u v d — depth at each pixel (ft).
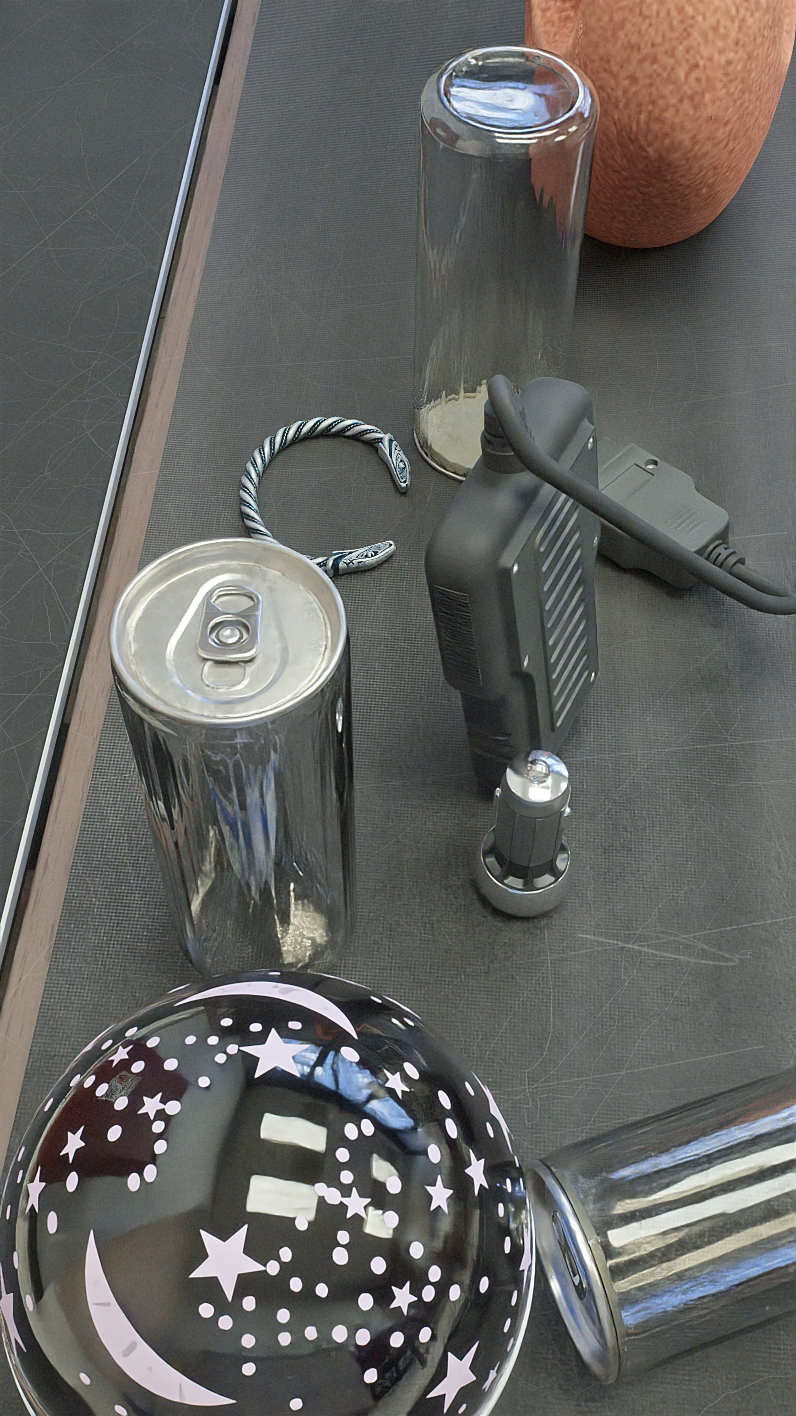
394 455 1.954
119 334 2.088
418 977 1.566
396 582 1.865
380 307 2.148
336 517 1.924
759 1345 1.369
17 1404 1.335
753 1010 1.551
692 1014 1.547
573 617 1.578
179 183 2.280
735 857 1.651
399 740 1.732
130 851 1.646
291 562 1.247
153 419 2.034
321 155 2.341
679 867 1.643
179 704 1.173
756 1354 1.365
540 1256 1.396
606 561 1.888
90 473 1.941
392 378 2.067
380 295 2.162
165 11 2.526
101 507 1.913
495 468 1.385
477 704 1.539
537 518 1.397
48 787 1.803
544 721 1.596
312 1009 1.104
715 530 1.797
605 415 2.032
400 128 2.382
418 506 1.936
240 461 1.976
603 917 1.608
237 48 2.517
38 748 1.704
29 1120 1.477
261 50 2.494
